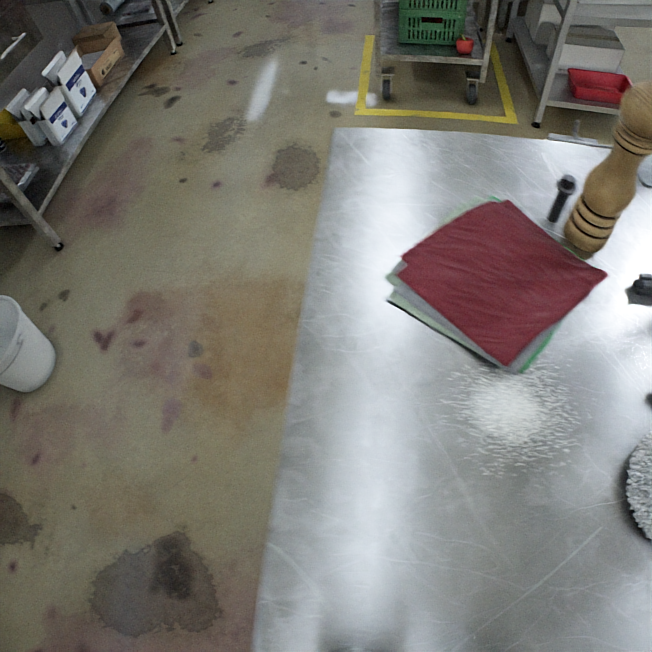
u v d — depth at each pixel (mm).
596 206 432
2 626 1089
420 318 464
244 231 1695
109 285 1638
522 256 472
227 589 1123
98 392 1432
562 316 425
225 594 1116
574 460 384
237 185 1819
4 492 1284
